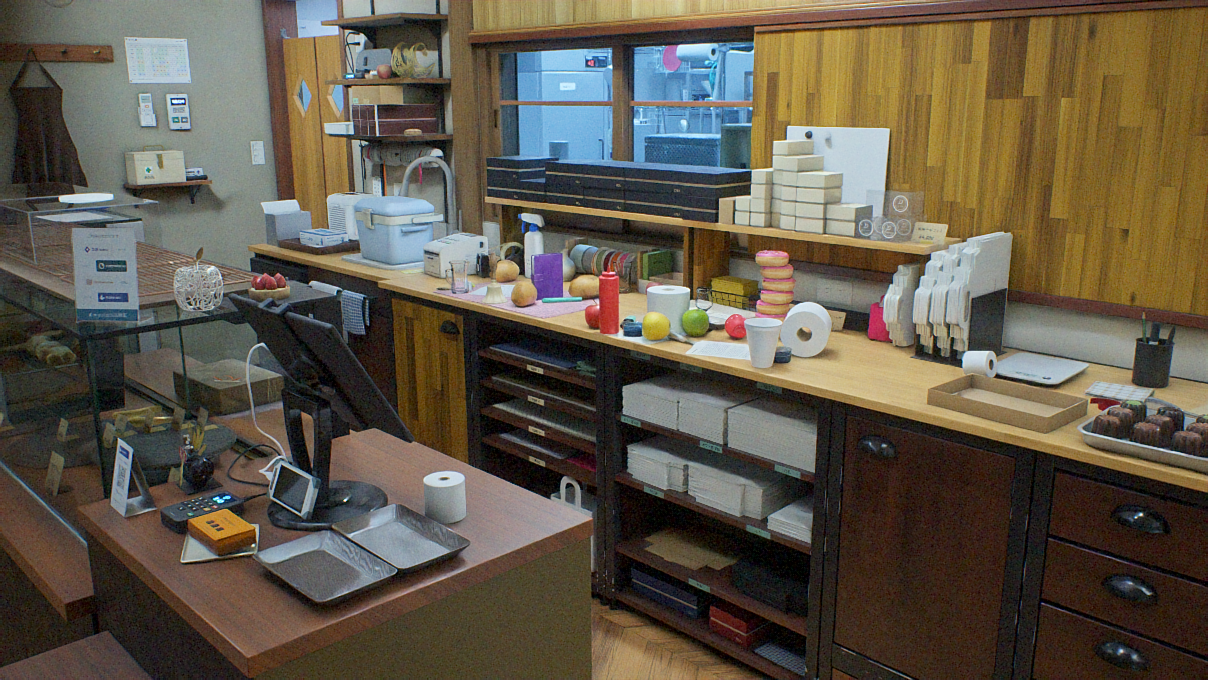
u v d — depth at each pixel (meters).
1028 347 2.568
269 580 1.286
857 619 2.343
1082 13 2.306
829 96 2.824
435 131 4.244
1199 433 1.821
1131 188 2.295
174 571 1.313
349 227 4.514
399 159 4.298
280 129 5.322
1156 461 1.803
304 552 1.353
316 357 1.422
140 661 1.439
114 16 4.719
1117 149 2.303
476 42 3.906
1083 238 2.391
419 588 1.264
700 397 2.646
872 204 2.769
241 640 1.146
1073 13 2.316
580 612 1.484
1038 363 2.387
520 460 3.499
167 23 4.888
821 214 2.686
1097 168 2.341
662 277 3.349
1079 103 2.345
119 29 4.744
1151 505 1.819
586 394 3.089
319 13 6.576
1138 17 2.224
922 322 2.467
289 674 1.155
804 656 2.631
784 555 2.742
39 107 4.521
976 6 2.470
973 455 2.056
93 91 4.713
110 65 4.744
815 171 2.768
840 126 2.815
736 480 2.597
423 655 1.290
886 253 2.780
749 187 3.036
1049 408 2.104
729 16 3.021
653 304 2.776
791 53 2.890
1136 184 2.286
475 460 3.377
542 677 1.452
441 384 3.454
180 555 1.358
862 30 2.715
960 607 2.140
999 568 2.058
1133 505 1.840
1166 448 1.870
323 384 1.446
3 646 2.154
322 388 1.455
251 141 5.275
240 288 1.837
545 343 3.311
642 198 3.165
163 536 1.417
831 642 2.406
